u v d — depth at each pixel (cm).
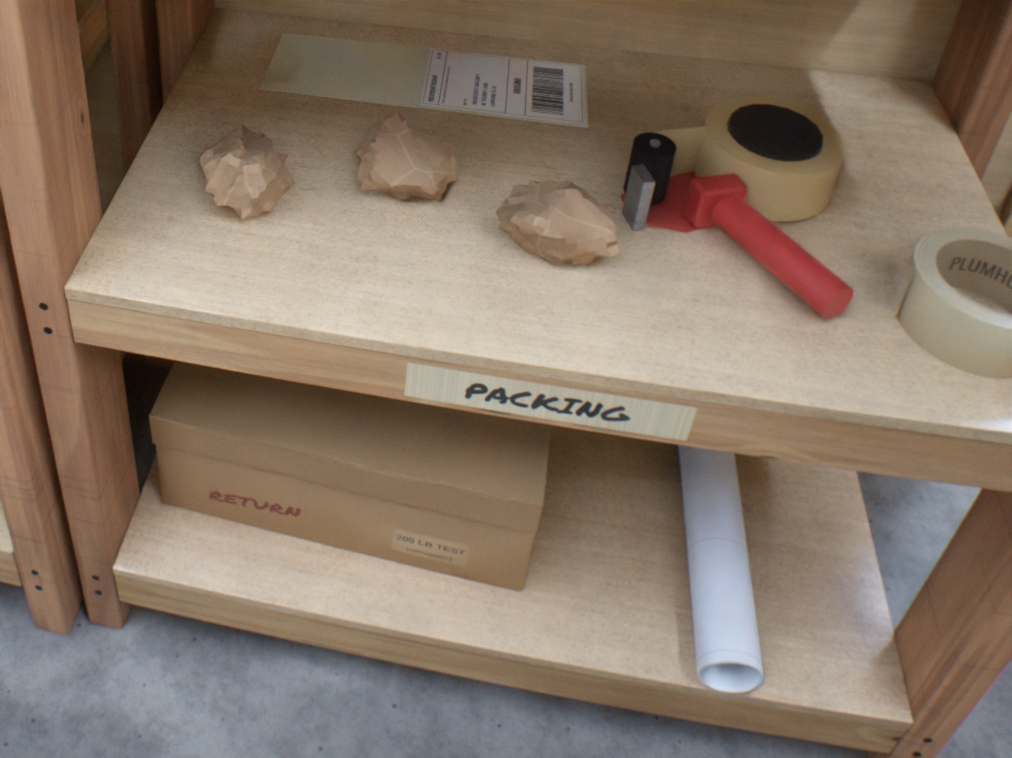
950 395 68.5
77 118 79.5
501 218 81.0
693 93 99.7
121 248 83.7
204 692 100.9
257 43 109.5
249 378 101.5
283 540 102.2
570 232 77.8
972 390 68.7
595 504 104.3
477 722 97.5
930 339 71.2
